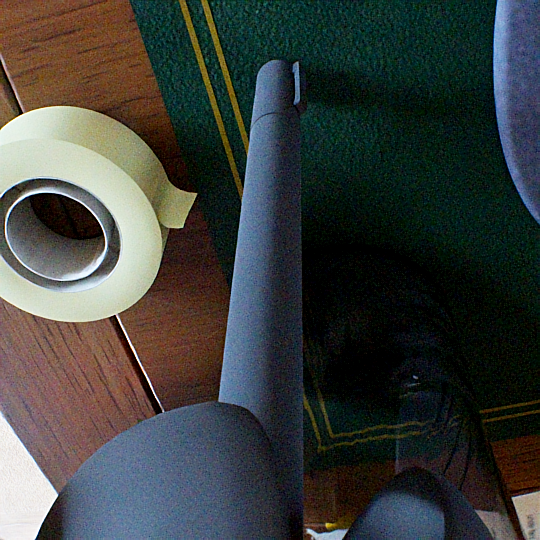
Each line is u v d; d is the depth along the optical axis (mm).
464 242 194
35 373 231
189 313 213
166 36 163
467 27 158
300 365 86
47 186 169
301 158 181
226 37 162
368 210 189
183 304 211
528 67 157
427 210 188
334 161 181
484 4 154
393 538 64
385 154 179
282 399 78
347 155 179
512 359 219
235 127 176
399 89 168
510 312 208
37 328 219
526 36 152
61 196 191
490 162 179
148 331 218
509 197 184
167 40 163
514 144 169
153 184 174
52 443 253
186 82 169
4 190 168
